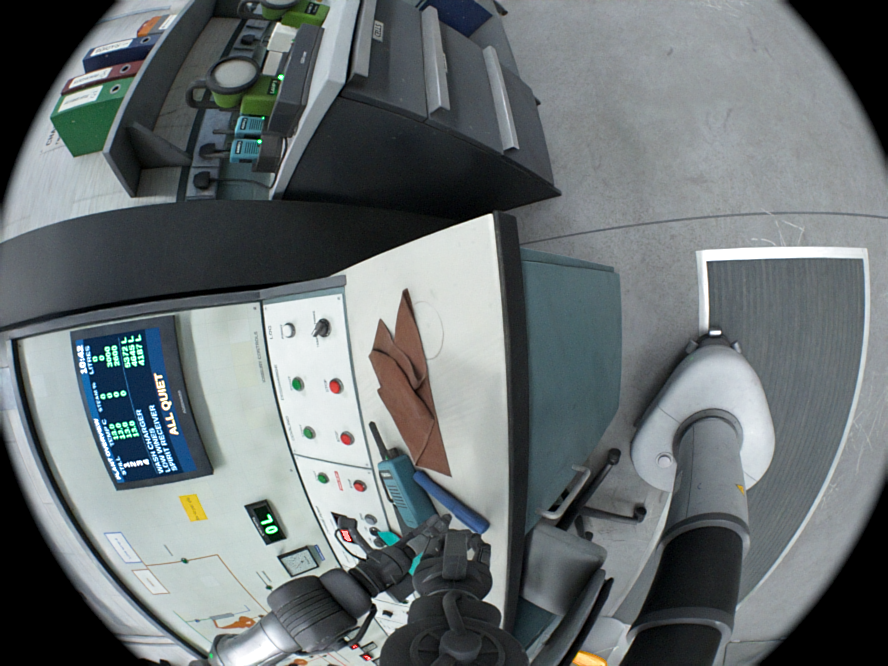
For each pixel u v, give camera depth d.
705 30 0.252
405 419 0.340
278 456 0.485
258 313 0.477
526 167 0.657
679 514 0.232
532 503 0.332
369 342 0.396
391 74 0.355
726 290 0.515
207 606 0.219
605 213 0.768
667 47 0.403
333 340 0.454
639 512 0.691
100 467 0.160
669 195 0.600
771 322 0.406
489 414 0.237
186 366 0.362
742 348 0.484
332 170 0.561
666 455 0.478
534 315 0.313
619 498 0.789
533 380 0.313
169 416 0.311
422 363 0.297
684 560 0.151
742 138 0.360
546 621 0.654
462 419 0.265
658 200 0.630
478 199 0.902
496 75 0.543
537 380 0.320
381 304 0.354
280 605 0.100
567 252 0.894
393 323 0.337
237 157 0.449
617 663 0.529
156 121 0.327
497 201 0.932
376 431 0.385
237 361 0.442
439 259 0.261
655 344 0.703
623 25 0.470
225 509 0.369
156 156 0.340
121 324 0.247
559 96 0.773
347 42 0.264
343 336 0.449
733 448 0.283
